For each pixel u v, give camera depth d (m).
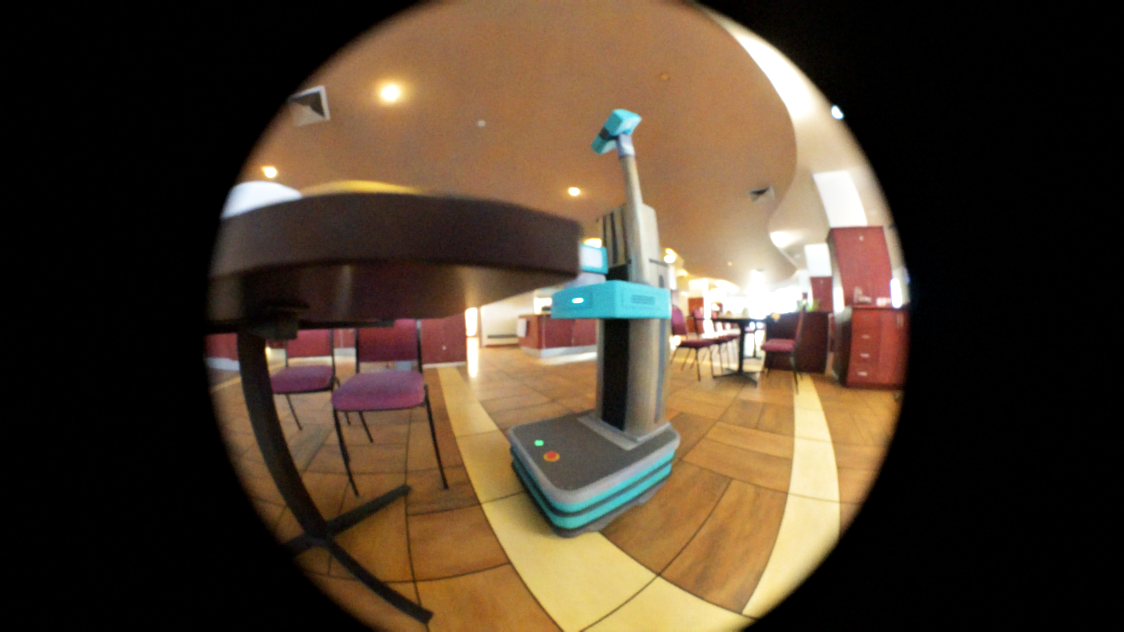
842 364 1.019
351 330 3.596
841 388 0.896
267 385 0.199
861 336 0.692
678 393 1.906
